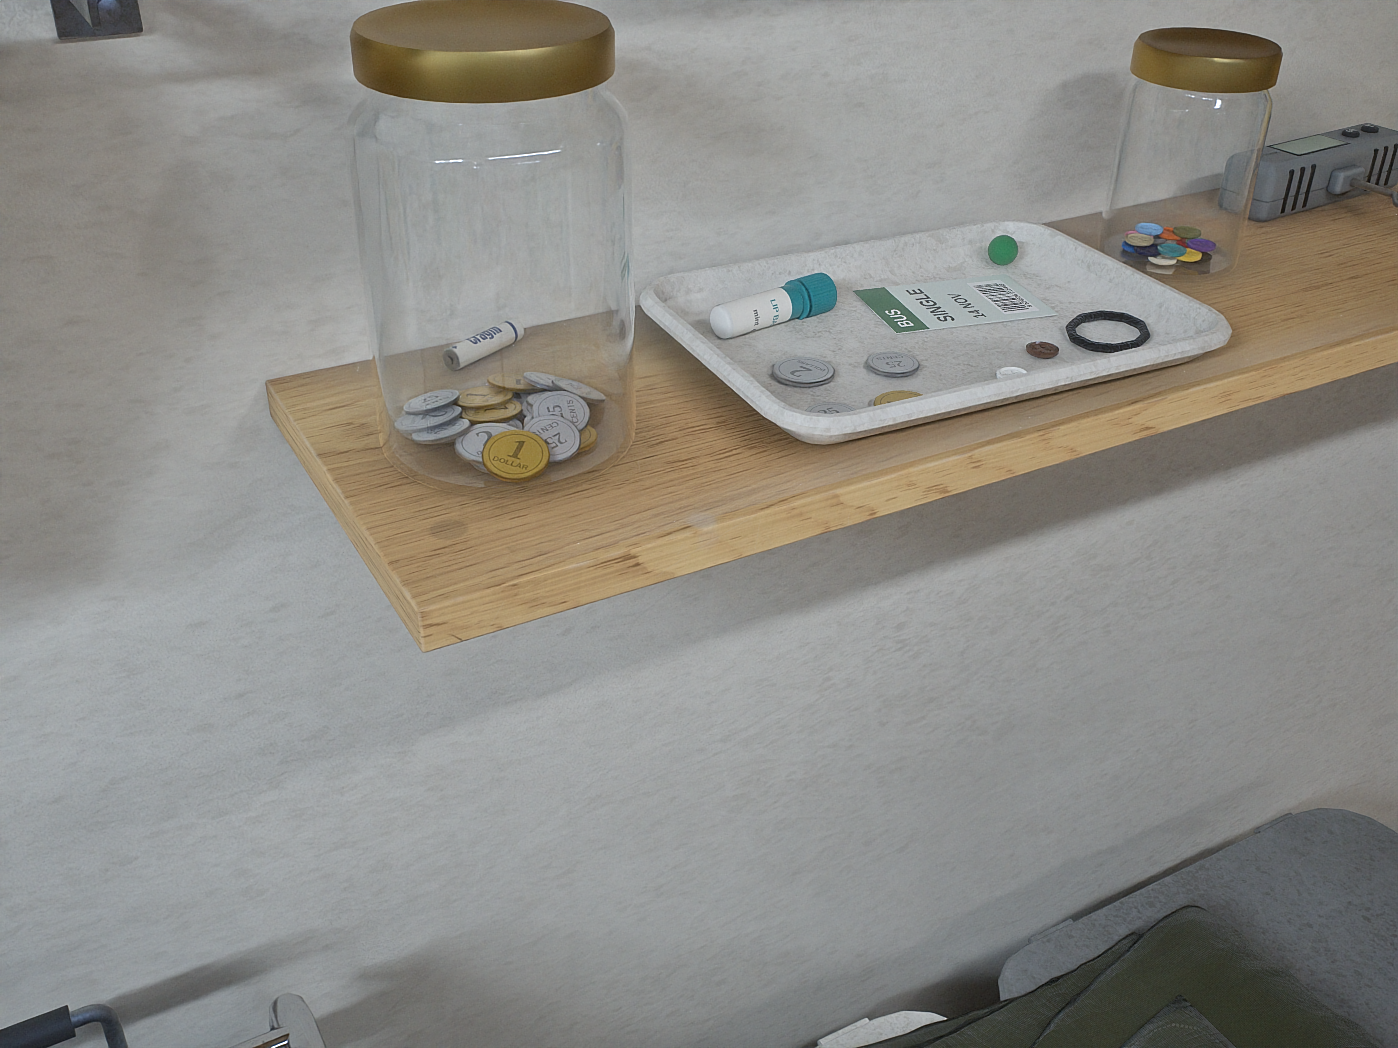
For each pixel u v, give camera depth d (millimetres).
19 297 547
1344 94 882
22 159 524
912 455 562
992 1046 948
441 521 513
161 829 698
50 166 530
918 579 898
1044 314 676
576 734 810
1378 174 846
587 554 496
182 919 731
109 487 601
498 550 497
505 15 500
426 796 775
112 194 546
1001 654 981
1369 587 1201
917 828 1031
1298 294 715
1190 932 1005
